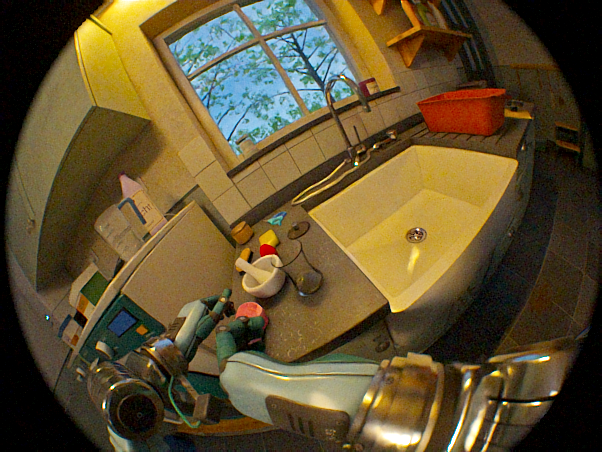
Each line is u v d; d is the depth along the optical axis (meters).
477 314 0.627
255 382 0.062
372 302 0.233
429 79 0.682
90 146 0.238
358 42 0.613
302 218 0.562
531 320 0.335
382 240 0.679
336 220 0.694
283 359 0.223
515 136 0.259
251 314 0.280
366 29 0.500
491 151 0.335
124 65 0.270
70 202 0.279
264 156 0.664
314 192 0.655
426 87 0.703
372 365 0.061
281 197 0.744
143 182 0.536
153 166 0.533
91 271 0.252
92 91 0.133
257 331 0.137
